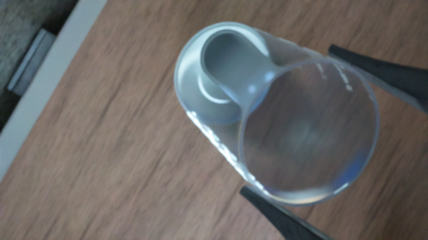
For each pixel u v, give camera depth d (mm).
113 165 577
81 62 580
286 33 580
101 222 576
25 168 577
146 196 577
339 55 429
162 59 579
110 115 578
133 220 576
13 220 576
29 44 607
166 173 577
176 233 576
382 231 576
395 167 577
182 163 577
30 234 576
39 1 573
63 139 578
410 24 580
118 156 577
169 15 580
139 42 580
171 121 578
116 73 579
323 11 580
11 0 518
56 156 578
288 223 417
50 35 607
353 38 580
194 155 577
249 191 431
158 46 580
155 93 579
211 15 580
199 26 580
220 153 577
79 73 579
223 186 577
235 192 577
